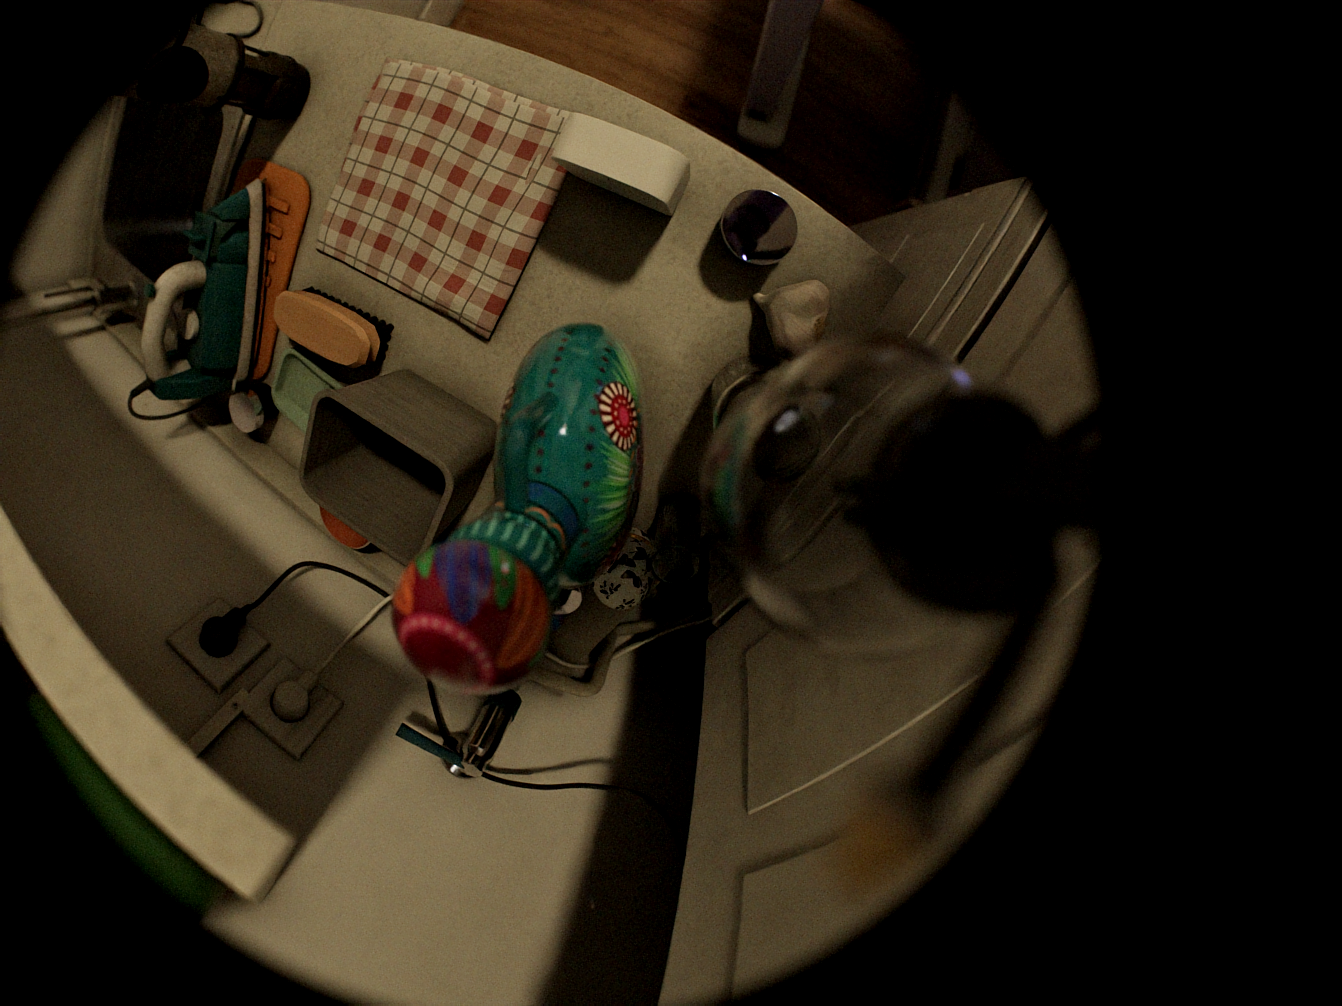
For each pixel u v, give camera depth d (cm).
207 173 69.9
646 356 41.4
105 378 54.0
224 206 40.5
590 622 55.4
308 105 40.3
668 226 36.2
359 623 47.3
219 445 58.6
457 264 42.7
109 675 9.3
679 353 40.3
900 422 6.4
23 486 35.3
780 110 76.6
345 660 46.0
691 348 39.8
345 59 37.0
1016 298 22.0
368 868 30.3
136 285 60.0
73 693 8.3
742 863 19.2
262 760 33.2
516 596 17.0
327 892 26.9
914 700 16.8
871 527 6.4
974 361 24.9
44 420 42.5
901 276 30.9
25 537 32.2
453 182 39.5
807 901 13.8
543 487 25.2
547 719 52.4
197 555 44.9
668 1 85.2
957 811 10.9
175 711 31.7
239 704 35.2
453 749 42.0
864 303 33.0
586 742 52.0
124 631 33.8
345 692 43.1
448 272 43.2
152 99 26.0
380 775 38.0
